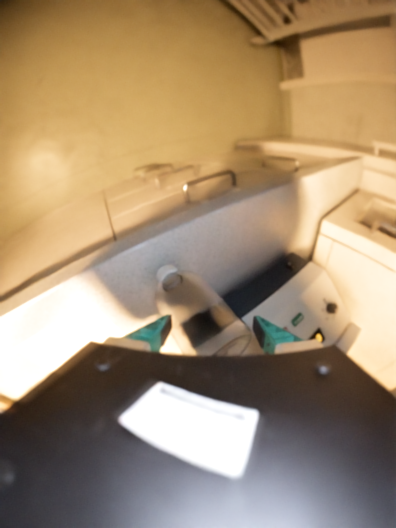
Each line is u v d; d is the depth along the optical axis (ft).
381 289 0.999
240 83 3.106
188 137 3.237
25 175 1.972
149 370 0.198
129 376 0.181
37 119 1.692
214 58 2.545
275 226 1.042
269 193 0.883
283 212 1.027
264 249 1.084
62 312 0.559
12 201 1.989
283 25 1.828
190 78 2.605
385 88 1.632
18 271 0.879
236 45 2.529
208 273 0.901
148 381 0.177
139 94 2.365
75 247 0.961
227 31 2.254
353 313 1.315
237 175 1.563
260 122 3.895
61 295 0.534
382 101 1.850
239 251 0.956
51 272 0.780
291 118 3.954
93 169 2.612
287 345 0.280
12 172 1.811
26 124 1.621
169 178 1.939
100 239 0.972
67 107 1.875
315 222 1.366
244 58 2.786
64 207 2.172
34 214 2.317
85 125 2.187
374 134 2.400
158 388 0.165
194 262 0.816
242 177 1.484
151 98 2.503
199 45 2.263
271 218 0.985
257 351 0.769
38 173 2.096
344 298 1.372
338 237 1.242
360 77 1.892
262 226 0.970
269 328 0.386
